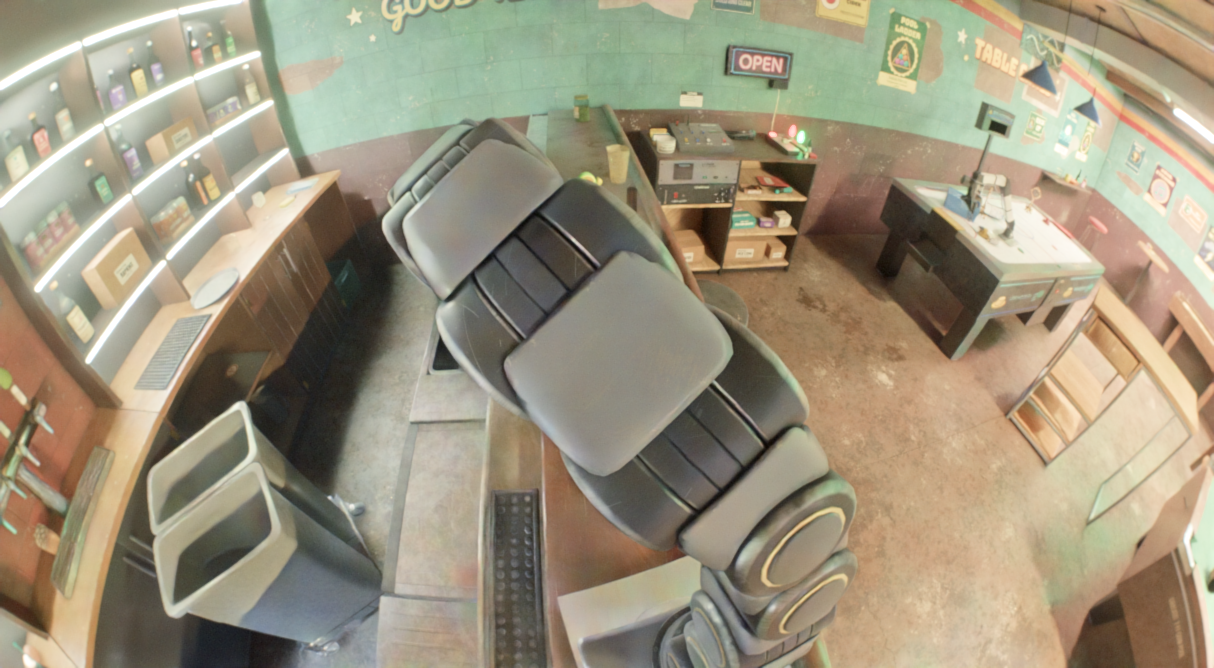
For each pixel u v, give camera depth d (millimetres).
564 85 2273
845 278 2776
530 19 1964
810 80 2307
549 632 471
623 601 493
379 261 2984
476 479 926
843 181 2880
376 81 2060
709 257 2835
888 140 2620
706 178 2271
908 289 2677
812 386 2063
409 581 724
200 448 877
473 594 717
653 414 98
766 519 110
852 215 3117
